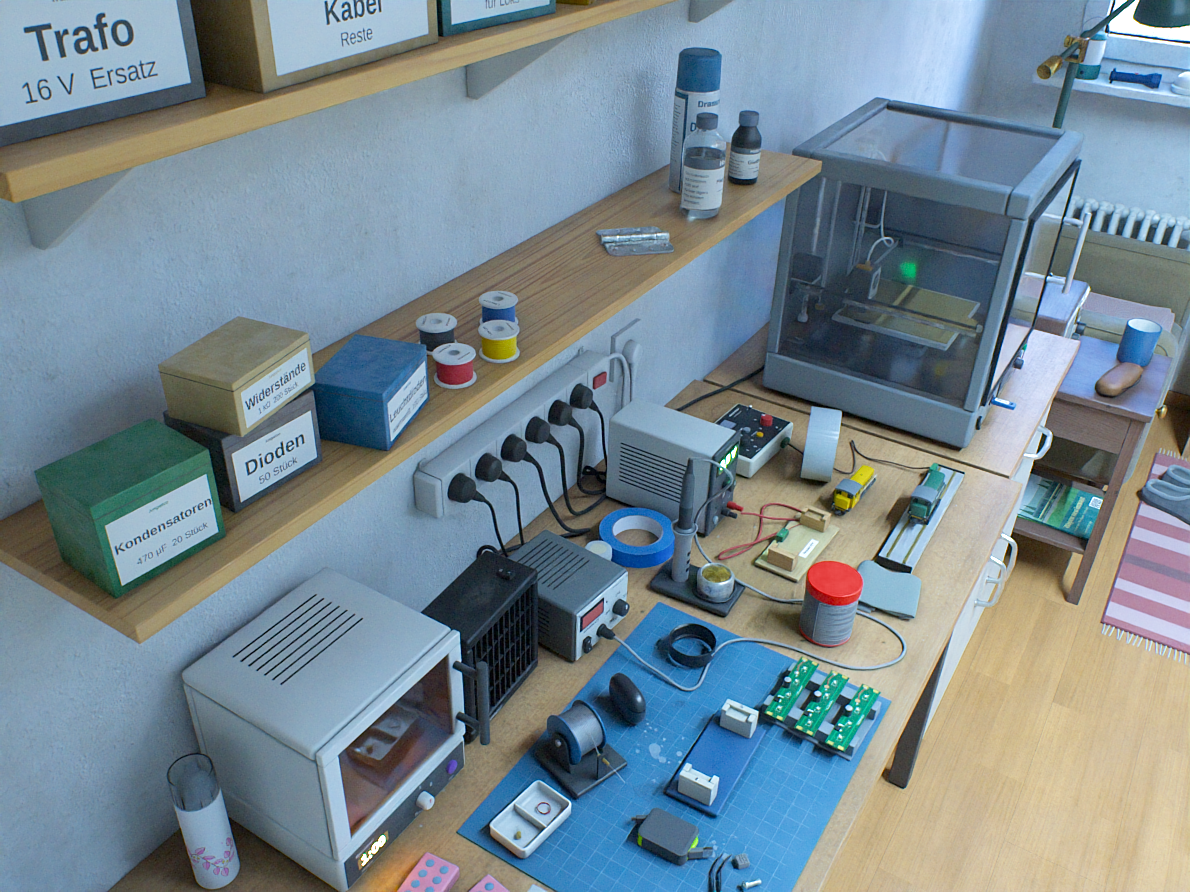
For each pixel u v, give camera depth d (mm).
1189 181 3252
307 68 763
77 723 1017
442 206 1246
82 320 884
